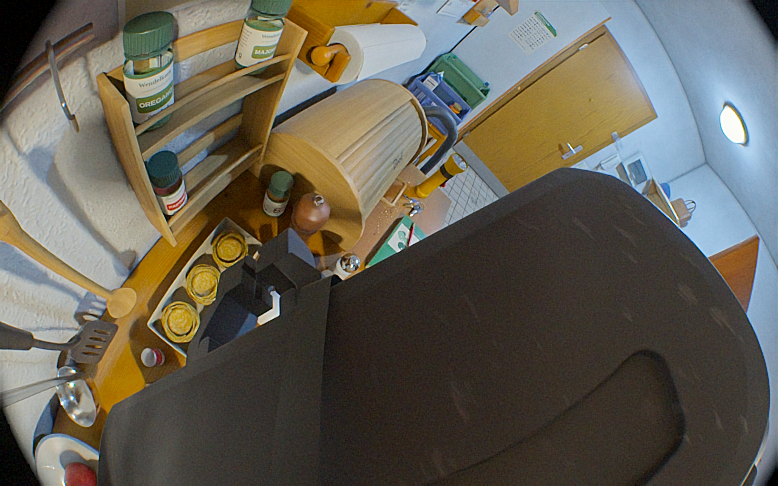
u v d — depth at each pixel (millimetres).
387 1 335
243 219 410
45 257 52
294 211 339
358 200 396
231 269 83
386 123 481
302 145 346
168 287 296
